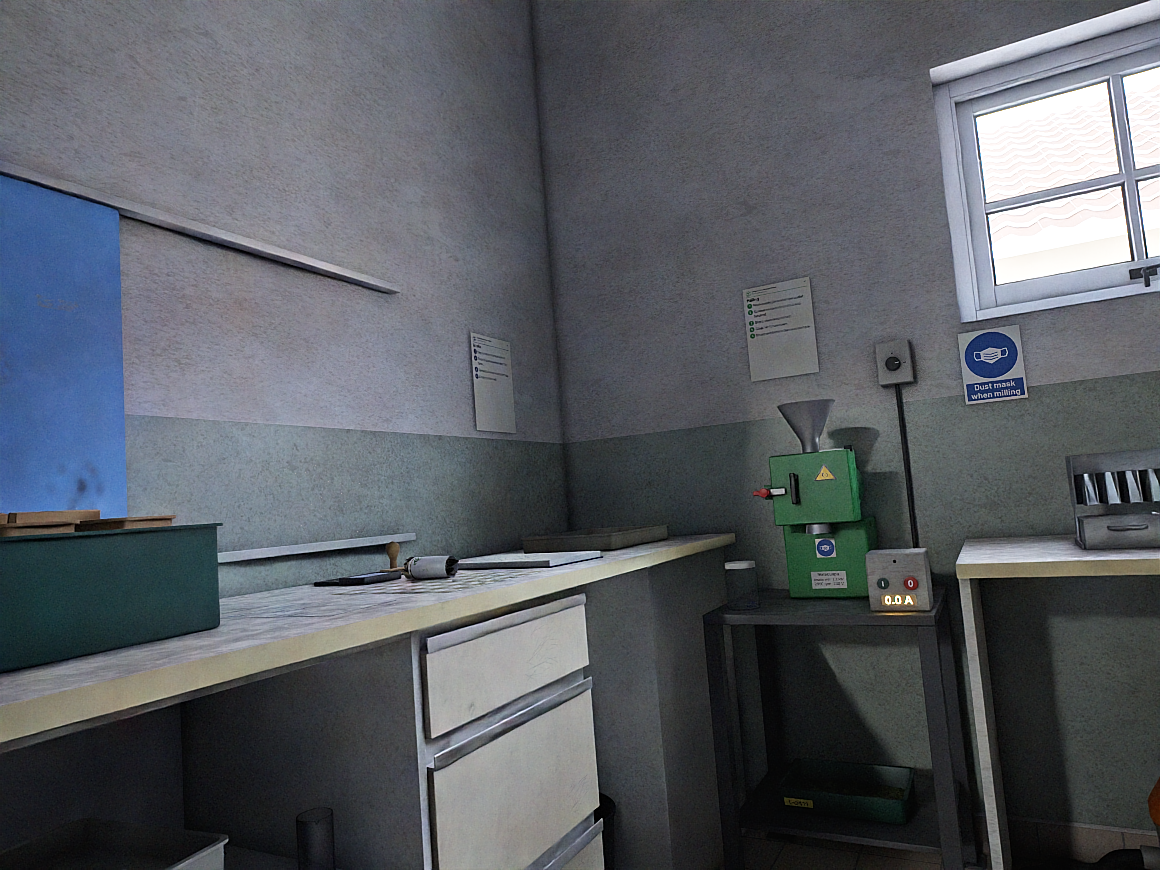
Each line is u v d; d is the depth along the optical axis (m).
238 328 1.576
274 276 1.672
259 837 1.251
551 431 2.659
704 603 2.202
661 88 2.594
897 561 1.745
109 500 1.276
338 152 1.886
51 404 1.213
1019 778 2.026
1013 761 2.033
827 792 1.866
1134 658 1.916
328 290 1.808
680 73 2.563
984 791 1.533
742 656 2.393
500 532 2.323
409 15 2.199
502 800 1.250
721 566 2.369
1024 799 2.018
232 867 1.196
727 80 2.483
